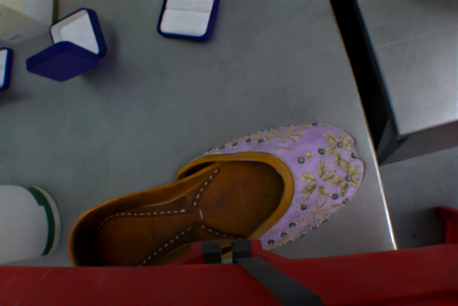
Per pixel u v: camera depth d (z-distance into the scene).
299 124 0.303
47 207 0.363
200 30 0.327
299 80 0.306
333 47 0.298
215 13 0.329
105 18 0.377
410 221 1.073
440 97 0.268
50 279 0.131
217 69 0.330
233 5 0.330
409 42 0.278
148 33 0.357
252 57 0.320
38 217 0.346
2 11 0.339
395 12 0.283
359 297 0.112
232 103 0.323
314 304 0.085
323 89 0.299
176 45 0.346
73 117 0.380
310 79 0.303
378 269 0.129
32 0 0.363
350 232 0.284
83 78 0.380
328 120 0.296
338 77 0.295
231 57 0.327
